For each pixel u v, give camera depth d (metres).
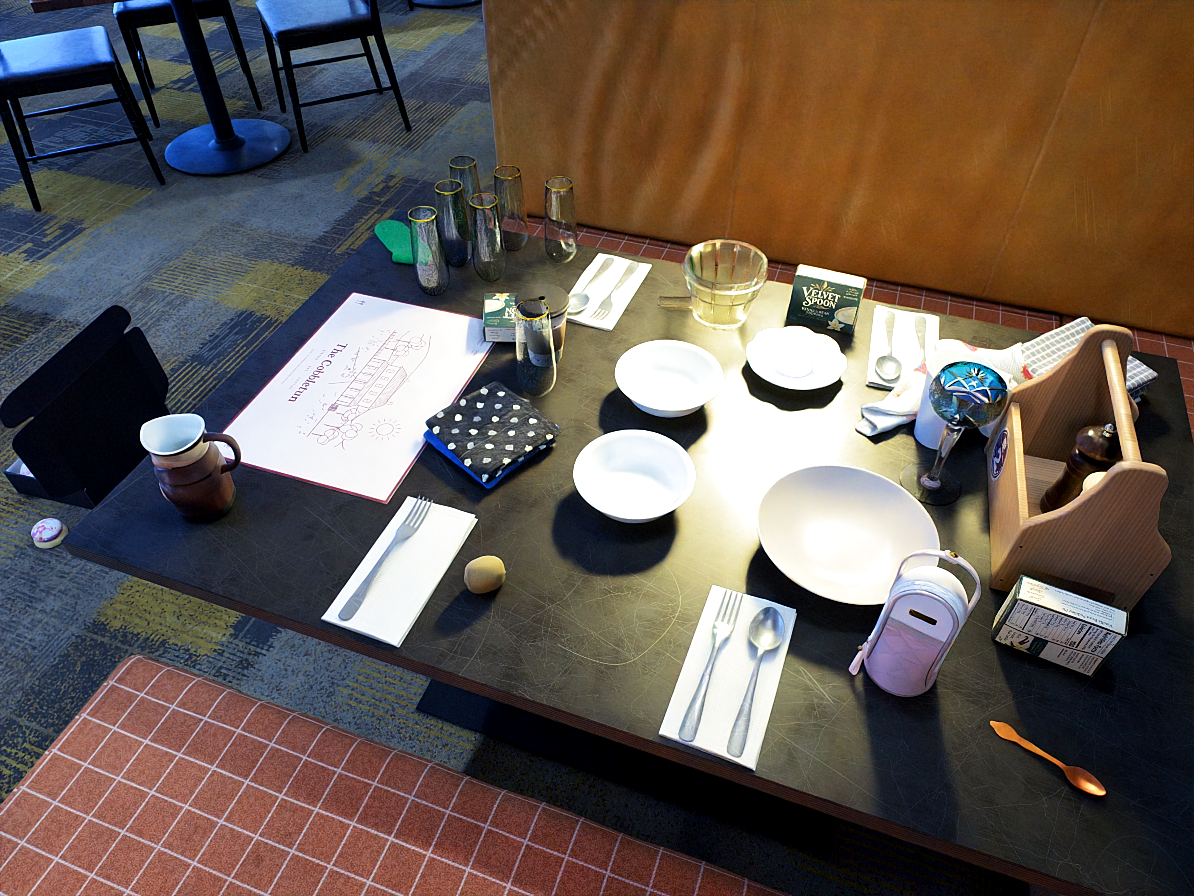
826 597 0.956
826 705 0.913
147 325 2.622
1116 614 0.888
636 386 1.270
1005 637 0.953
